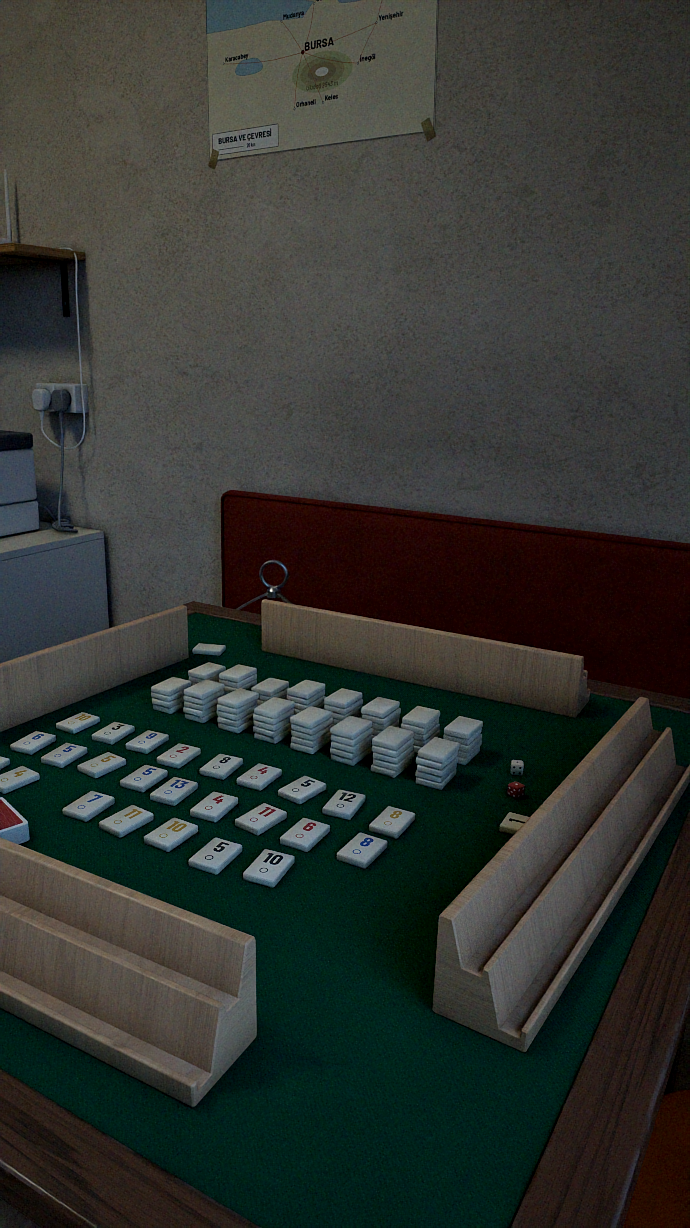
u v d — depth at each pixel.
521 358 1.518
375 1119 0.455
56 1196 0.402
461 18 1.428
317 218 1.650
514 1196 0.412
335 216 1.631
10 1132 0.436
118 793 0.793
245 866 0.684
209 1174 0.420
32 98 1.933
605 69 1.338
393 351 1.637
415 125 1.511
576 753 0.896
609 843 0.680
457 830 0.744
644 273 1.383
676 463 1.428
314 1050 0.501
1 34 1.936
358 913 0.629
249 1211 0.402
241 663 1.137
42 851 0.696
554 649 1.552
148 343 1.929
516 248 1.476
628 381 1.436
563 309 1.461
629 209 1.371
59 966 0.521
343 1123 0.452
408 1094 0.471
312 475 1.793
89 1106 0.458
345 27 1.531
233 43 1.649
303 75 1.593
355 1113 0.458
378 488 1.722
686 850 0.713
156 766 0.847
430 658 1.058
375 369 1.664
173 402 1.932
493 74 1.425
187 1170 0.422
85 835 0.722
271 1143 0.439
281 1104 0.463
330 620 1.117
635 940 0.601
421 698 1.033
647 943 0.596
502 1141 0.443
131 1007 0.496
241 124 1.682
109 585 2.172
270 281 1.735
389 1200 0.409
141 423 1.994
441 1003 0.527
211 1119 0.452
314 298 1.694
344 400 1.714
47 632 2.015
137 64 1.771
